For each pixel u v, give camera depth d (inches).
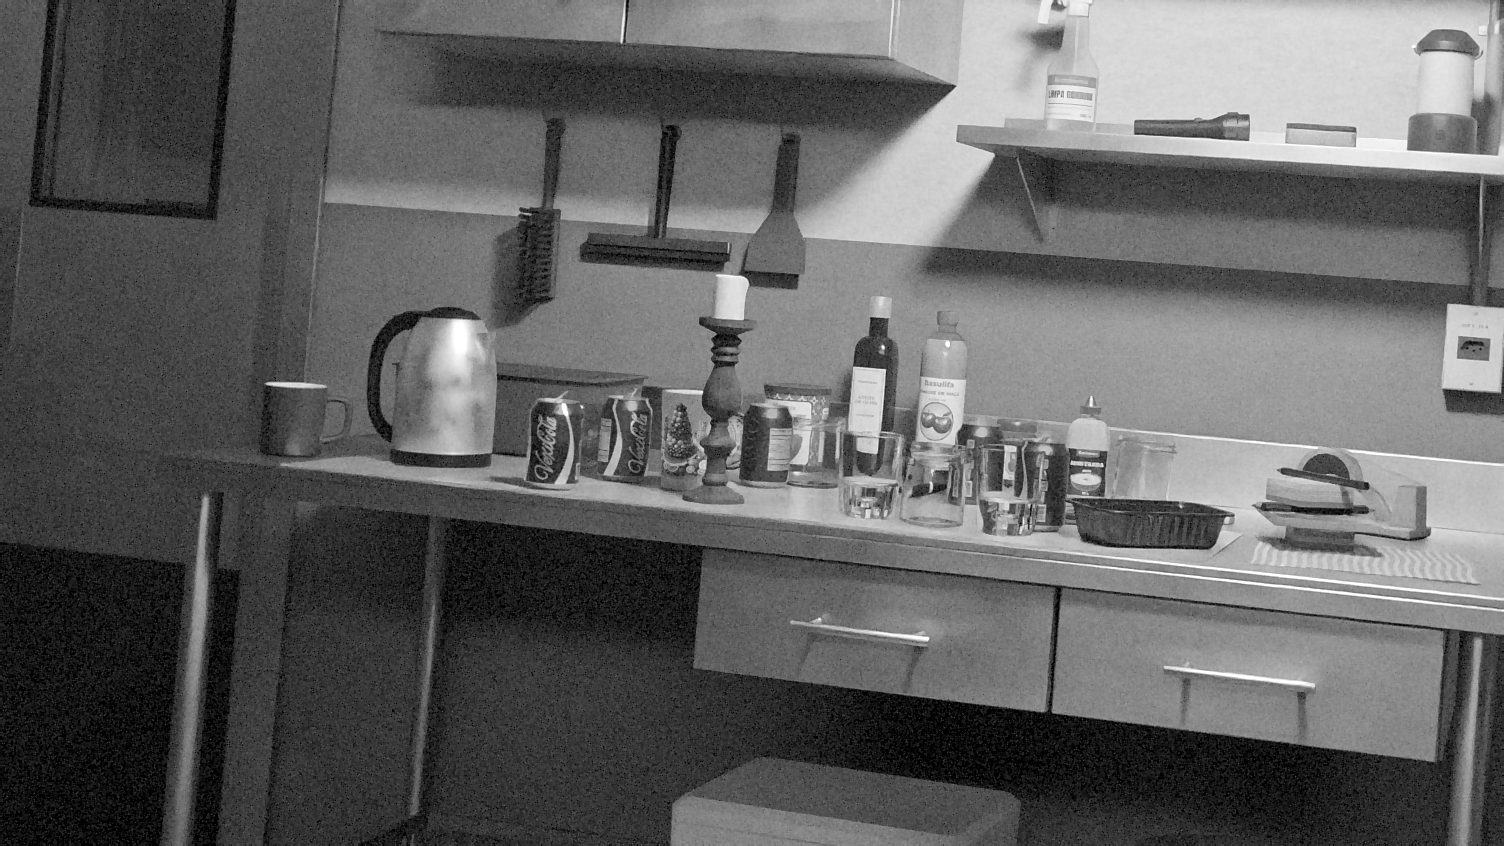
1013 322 122.87
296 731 132.58
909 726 123.16
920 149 124.75
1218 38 120.84
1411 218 117.75
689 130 128.29
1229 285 119.97
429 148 132.39
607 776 127.48
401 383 107.05
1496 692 115.39
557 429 99.96
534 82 130.90
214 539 104.68
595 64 128.59
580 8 116.11
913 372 124.16
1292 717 90.22
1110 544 94.76
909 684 94.31
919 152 124.75
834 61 115.40
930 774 122.72
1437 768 115.94
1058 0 122.99
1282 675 90.41
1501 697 115.31
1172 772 119.38
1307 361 118.71
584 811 127.72
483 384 107.60
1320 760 117.46
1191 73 121.11
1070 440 114.40
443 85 132.38
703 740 126.13
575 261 129.63
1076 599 92.70
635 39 115.24
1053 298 122.37
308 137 133.91
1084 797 120.51
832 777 111.88
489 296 130.89
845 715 124.11
